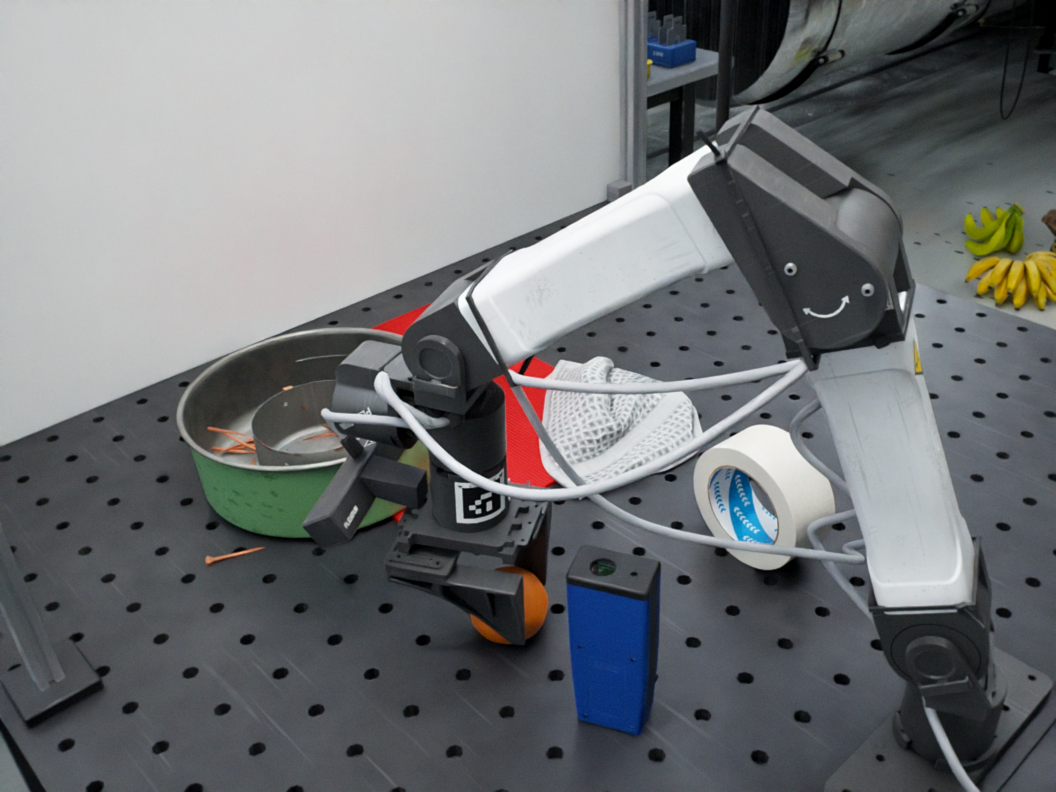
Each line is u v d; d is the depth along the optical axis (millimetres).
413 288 1382
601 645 714
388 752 751
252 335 1266
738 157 532
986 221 3058
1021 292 2727
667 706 774
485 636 819
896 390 576
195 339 1215
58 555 951
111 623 874
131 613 883
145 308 1158
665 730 756
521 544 760
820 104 4263
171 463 1066
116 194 1088
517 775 729
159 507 1005
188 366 1222
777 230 531
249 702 796
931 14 2781
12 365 1081
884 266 536
